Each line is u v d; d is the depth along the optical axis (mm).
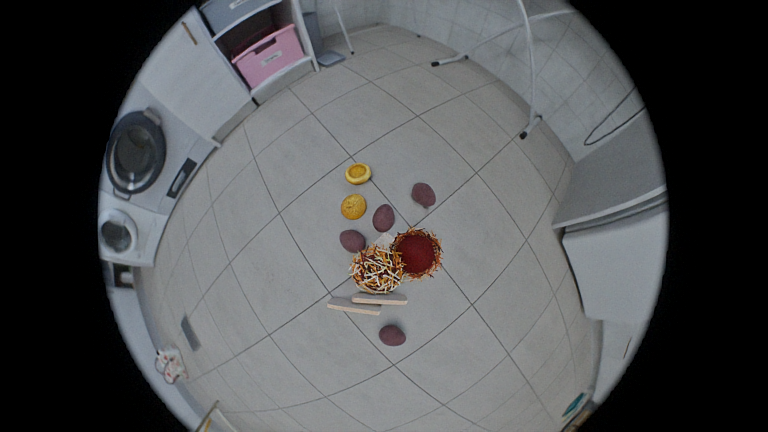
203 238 485
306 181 517
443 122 557
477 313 426
